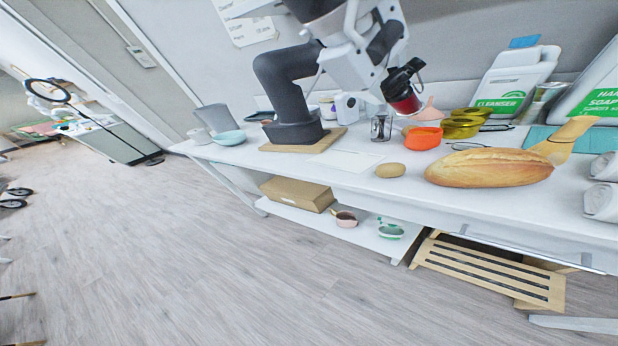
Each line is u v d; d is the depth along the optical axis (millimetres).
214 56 866
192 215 1622
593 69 338
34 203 2409
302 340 791
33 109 5929
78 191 2472
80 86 2140
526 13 389
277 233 1290
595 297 738
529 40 368
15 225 2029
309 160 496
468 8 417
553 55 374
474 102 488
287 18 596
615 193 221
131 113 2150
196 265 1194
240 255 1196
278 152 573
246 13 476
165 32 875
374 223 979
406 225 935
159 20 830
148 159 2996
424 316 784
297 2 170
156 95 2055
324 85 741
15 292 1275
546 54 377
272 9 493
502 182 272
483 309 769
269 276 1047
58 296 1187
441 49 496
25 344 923
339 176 414
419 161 407
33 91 1799
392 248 850
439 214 355
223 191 1847
